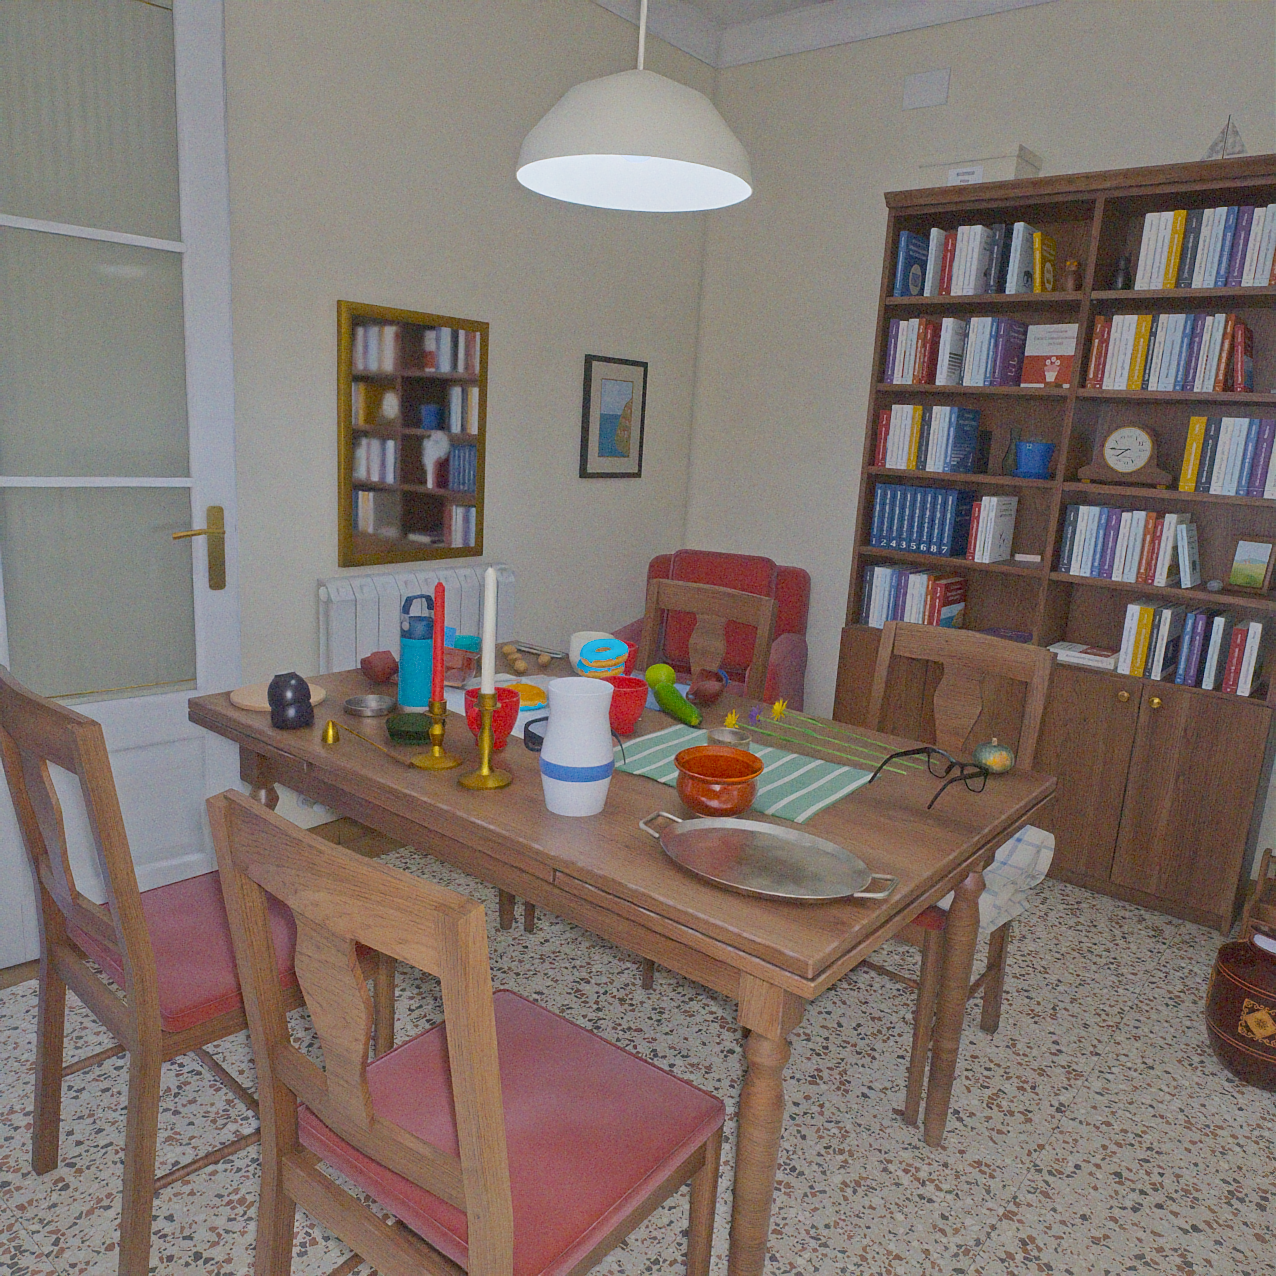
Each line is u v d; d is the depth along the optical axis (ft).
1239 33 9.300
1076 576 9.883
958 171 10.209
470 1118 3.133
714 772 5.300
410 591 10.045
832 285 12.158
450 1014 3.034
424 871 9.807
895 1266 5.469
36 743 4.599
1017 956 8.869
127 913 4.577
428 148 9.650
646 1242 5.528
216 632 8.314
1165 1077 7.274
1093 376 9.614
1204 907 9.457
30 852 5.376
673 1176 4.204
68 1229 5.382
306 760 5.740
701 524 13.827
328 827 10.130
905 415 10.823
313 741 5.797
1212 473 9.122
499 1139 3.212
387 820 5.766
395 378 9.736
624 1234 3.977
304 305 8.942
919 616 11.022
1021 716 10.312
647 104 4.982
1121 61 9.930
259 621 9.157
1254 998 7.028
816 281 12.283
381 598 9.774
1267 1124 6.827
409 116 9.426
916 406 10.745
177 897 5.899
